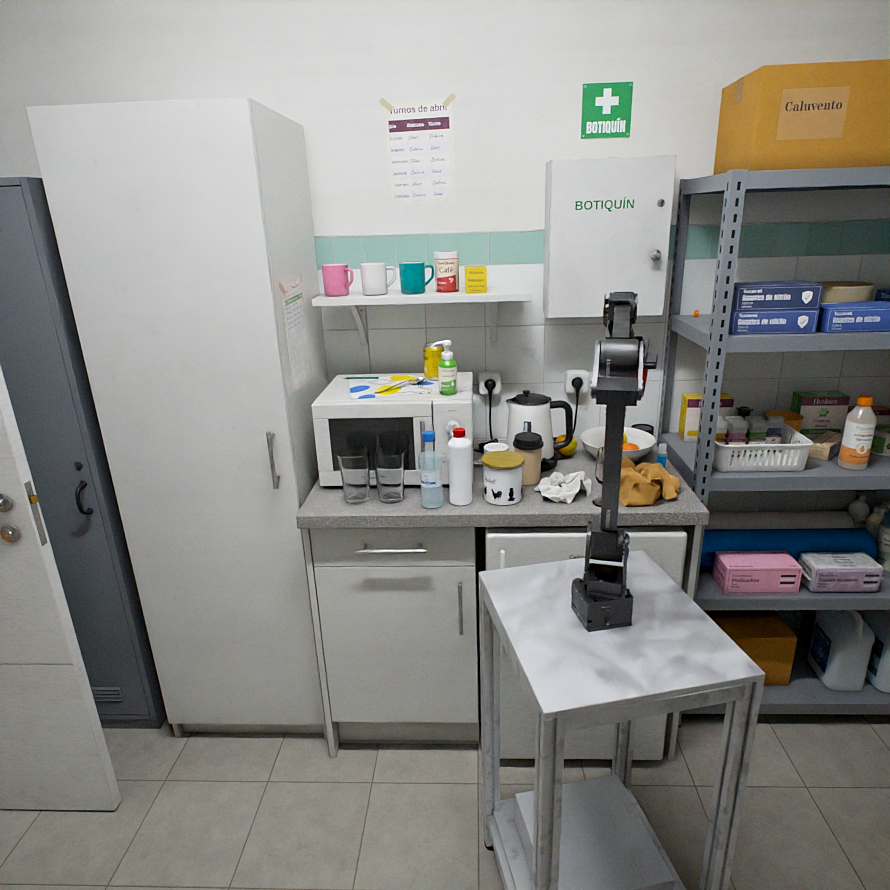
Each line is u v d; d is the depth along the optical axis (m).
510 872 1.543
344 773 2.000
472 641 1.880
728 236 1.595
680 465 1.982
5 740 1.809
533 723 1.927
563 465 1.999
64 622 1.673
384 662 1.919
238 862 1.733
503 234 2.023
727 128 1.756
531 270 2.058
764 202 1.961
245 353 1.665
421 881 1.667
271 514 1.827
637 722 1.910
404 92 1.895
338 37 1.853
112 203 1.548
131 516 1.847
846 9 1.781
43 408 1.795
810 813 1.820
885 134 1.548
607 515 1.215
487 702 1.562
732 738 1.178
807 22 1.795
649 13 1.802
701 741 2.078
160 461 1.783
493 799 1.686
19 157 2.000
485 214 2.005
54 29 1.874
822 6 1.781
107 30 1.870
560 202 1.844
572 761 2.018
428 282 1.947
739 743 1.173
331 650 1.911
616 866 1.436
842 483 1.814
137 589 2.065
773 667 2.146
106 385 1.711
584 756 1.964
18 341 1.730
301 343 1.865
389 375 2.077
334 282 1.906
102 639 2.066
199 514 1.836
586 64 1.852
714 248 2.013
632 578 1.430
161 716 2.210
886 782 1.909
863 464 1.840
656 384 2.172
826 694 2.125
